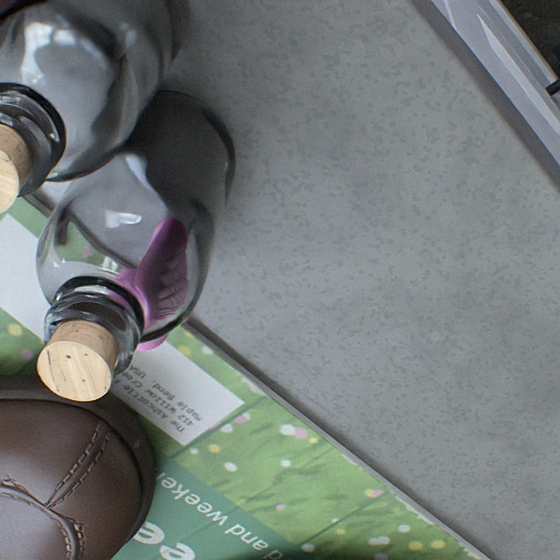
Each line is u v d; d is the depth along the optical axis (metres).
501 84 0.498
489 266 0.265
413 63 0.231
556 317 0.273
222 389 0.297
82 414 0.282
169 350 0.289
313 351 0.289
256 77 0.237
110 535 0.299
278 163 0.252
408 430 0.306
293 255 0.269
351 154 0.248
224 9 0.227
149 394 0.301
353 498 0.322
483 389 0.293
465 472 0.316
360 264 0.269
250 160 0.252
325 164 0.250
